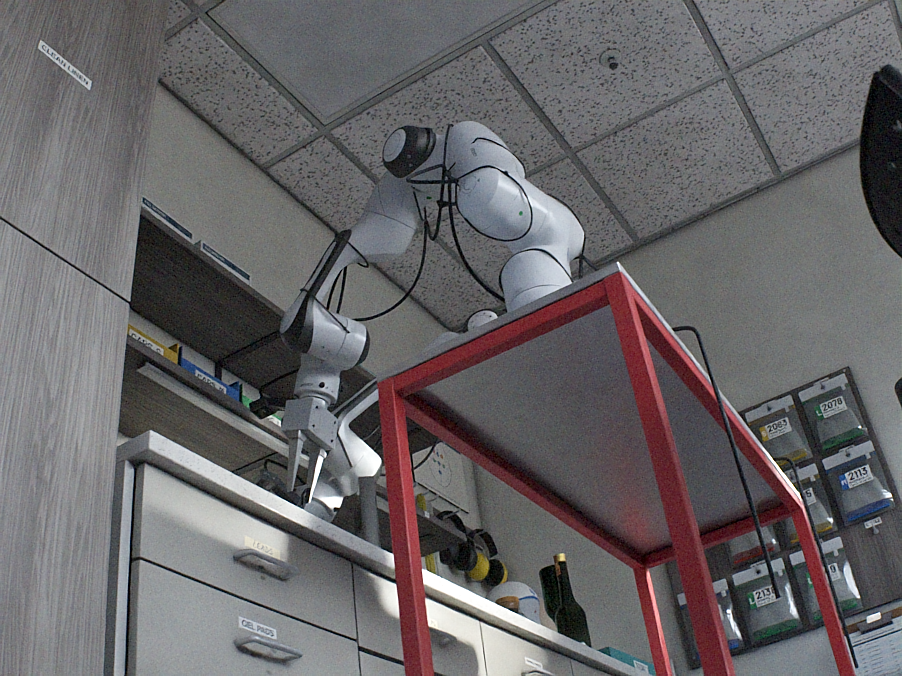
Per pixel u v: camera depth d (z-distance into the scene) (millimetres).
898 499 2815
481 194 1541
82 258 1404
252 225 3091
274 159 3261
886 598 2693
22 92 1423
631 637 3099
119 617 1218
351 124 3168
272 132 3153
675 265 3716
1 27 1433
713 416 1498
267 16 2800
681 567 989
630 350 1153
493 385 1395
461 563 3266
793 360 3256
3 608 1028
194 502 1420
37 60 1485
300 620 1524
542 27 2941
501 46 2984
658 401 1102
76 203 1440
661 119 3304
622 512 1801
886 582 2716
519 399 1434
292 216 3353
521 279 1499
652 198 3624
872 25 3043
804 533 1820
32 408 1199
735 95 3258
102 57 1653
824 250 3385
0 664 990
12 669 1001
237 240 2975
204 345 2547
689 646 2961
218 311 2441
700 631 943
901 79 804
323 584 1613
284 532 1582
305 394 1940
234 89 2991
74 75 1559
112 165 1559
